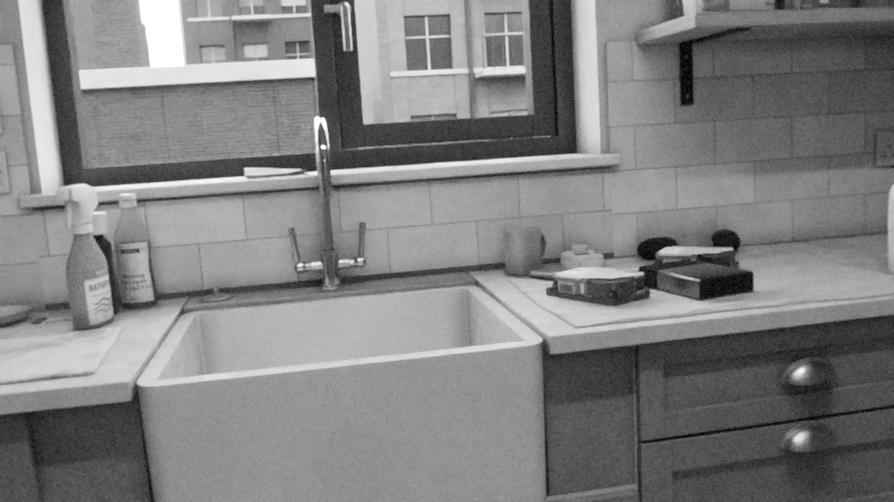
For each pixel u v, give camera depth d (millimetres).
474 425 1204
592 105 1856
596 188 1832
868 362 1347
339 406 1162
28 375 1140
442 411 1192
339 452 1172
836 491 1369
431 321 1667
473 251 1799
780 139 1899
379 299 1642
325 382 1153
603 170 1829
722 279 1377
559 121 1971
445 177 1776
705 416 1295
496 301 1521
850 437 1350
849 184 1948
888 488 1388
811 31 1731
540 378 1223
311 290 1695
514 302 1453
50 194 1608
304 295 1645
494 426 1210
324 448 1167
